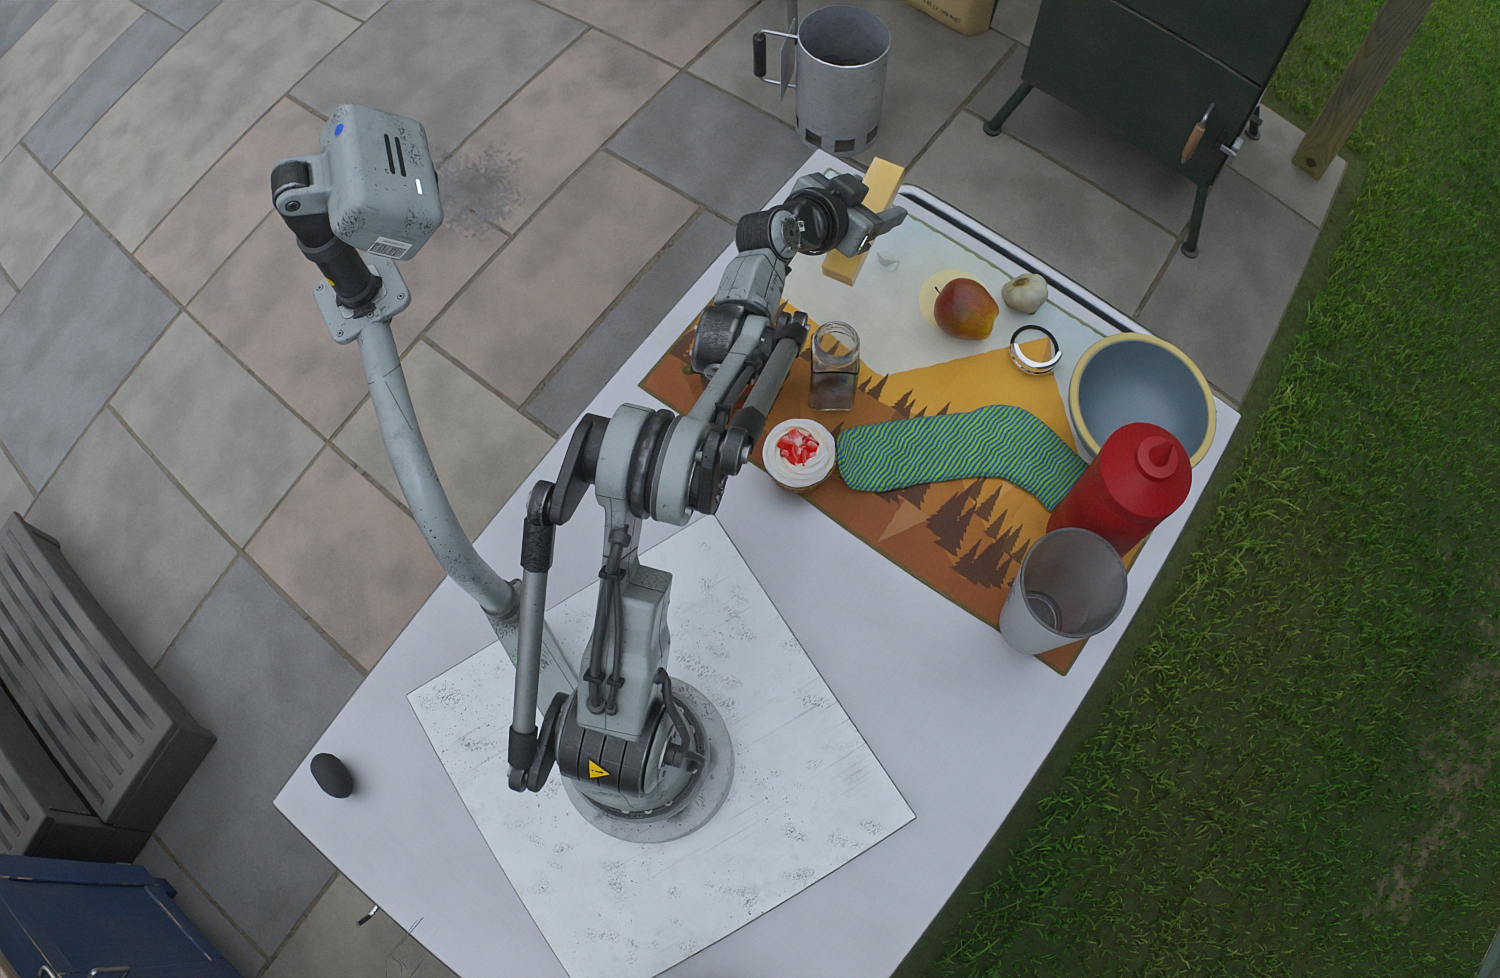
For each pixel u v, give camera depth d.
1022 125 2.213
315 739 1.747
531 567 0.569
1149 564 0.922
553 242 2.110
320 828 0.843
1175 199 2.141
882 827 0.828
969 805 0.849
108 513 1.911
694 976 0.800
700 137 2.204
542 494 0.551
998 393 0.985
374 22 2.391
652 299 2.056
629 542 0.575
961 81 2.261
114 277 2.132
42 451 1.968
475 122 2.241
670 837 0.785
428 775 0.863
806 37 2.011
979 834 0.840
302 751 1.738
